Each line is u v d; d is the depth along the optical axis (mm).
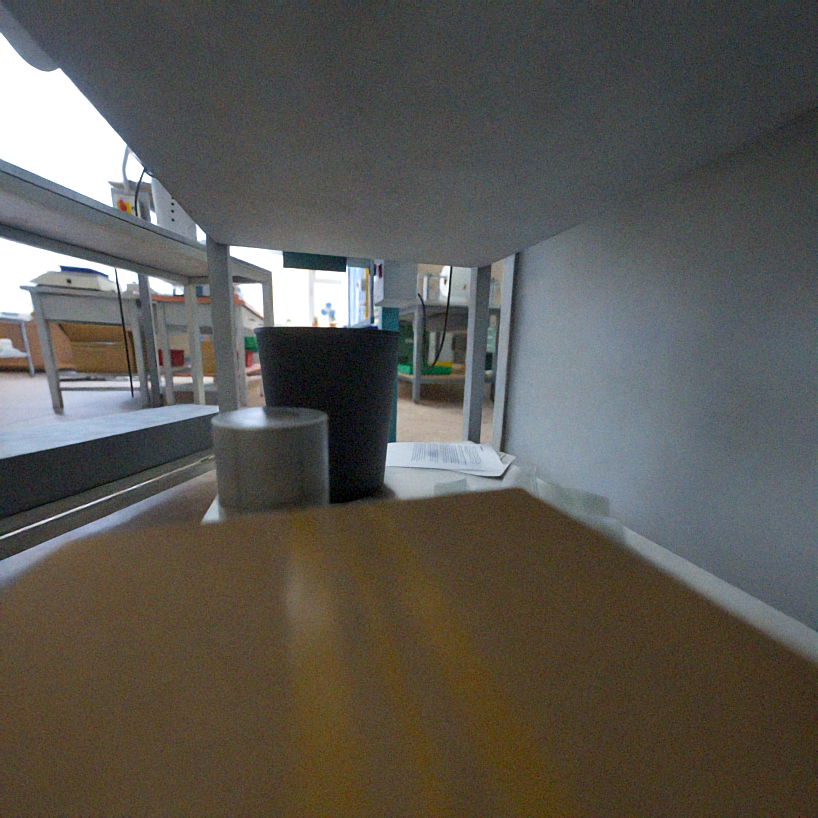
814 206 377
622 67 269
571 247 692
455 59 260
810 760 75
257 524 159
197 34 251
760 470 417
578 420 688
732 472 442
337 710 78
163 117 336
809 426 379
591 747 73
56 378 2322
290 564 130
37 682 86
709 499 467
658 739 75
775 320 402
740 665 94
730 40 253
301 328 470
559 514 177
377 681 84
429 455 810
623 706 81
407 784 65
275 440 251
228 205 527
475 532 157
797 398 387
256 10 232
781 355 398
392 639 97
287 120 330
